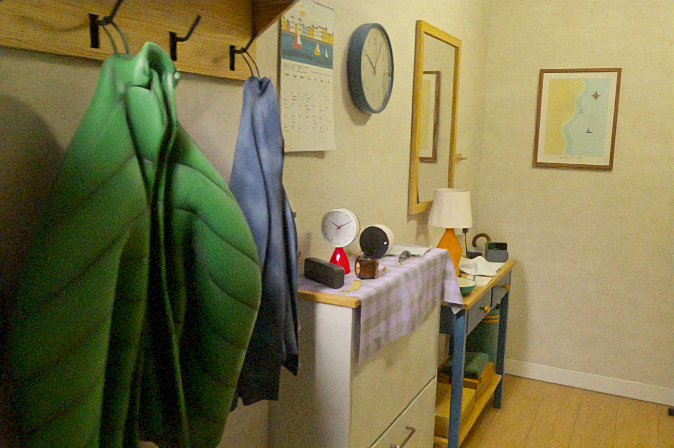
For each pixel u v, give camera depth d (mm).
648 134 3313
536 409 3324
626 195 3396
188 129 1347
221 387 1238
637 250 3405
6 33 932
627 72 3322
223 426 1297
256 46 1547
